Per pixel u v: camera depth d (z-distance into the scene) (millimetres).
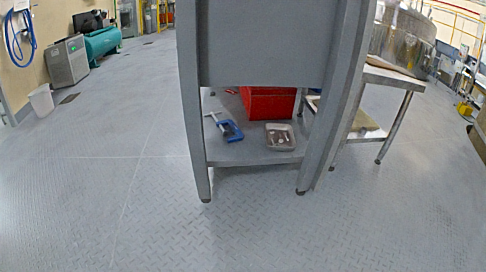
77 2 1647
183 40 375
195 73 426
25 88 1082
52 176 685
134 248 533
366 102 1589
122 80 1710
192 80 435
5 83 757
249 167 895
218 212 699
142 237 573
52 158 782
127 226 594
